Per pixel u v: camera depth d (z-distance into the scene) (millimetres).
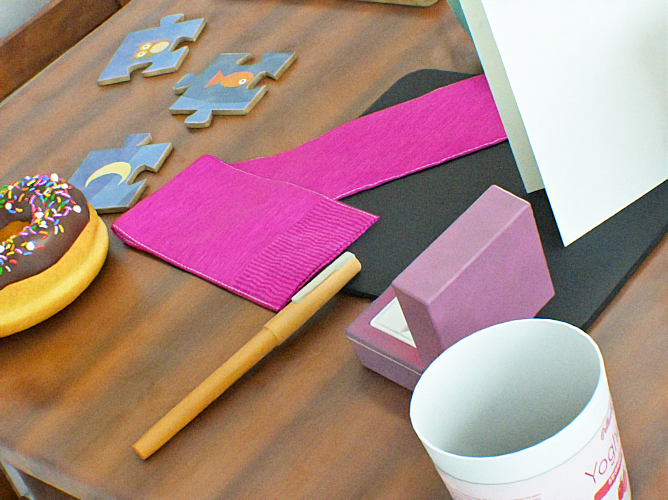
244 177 859
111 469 705
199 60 1006
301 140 879
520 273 628
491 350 583
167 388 739
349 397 687
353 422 673
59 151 974
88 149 962
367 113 869
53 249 798
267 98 932
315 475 655
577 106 685
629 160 710
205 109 940
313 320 741
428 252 611
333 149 846
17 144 1004
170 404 728
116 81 1022
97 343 790
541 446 521
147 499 680
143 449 698
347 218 788
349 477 646
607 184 709
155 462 698
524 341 580
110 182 910
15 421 761
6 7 1719
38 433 746
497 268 616
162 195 864
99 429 732
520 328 577
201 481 677
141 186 893
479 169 786
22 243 795
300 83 933
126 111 985
